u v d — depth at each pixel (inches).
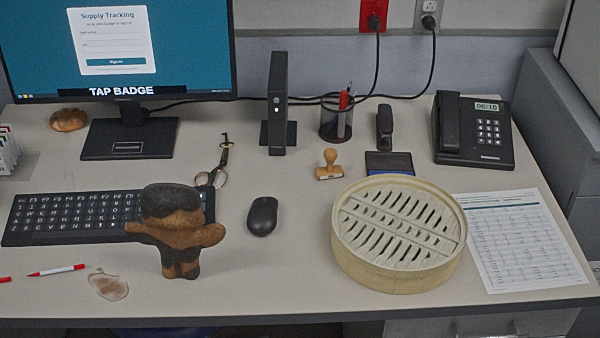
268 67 62.40
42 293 43.15
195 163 54.88
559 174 54.84
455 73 64.11
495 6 59.20
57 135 57.75
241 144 57.12
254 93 64.37
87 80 52.83
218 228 41.12
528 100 61.29
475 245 47.67
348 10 58.76
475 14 59.70
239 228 48.75
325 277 45.04
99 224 47.96
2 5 47.59
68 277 44.40
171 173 53.76
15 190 51.60
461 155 54.47
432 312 43.37
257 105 62.12
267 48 60.95
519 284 44.63
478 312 43.79
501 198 51.89
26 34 49.47
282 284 44.46
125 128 57.98
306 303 43.17
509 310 43.93
